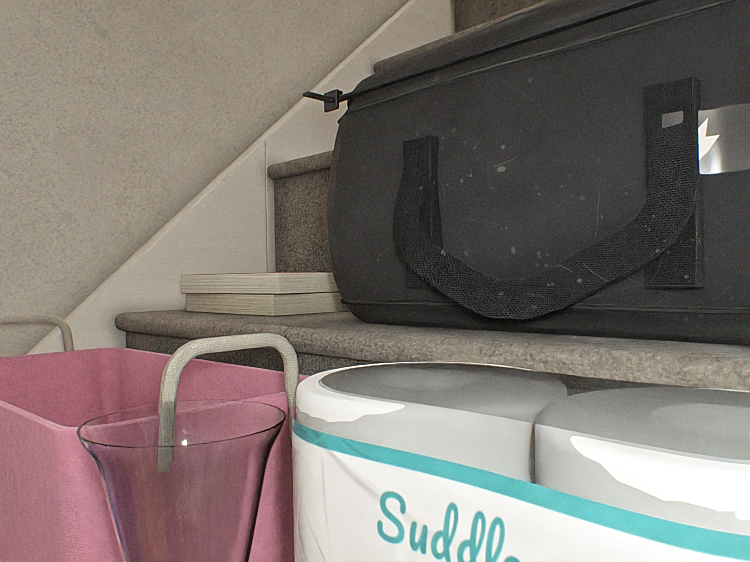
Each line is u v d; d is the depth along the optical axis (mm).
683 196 277
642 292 314
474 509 167
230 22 876
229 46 875
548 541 150
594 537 140
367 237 449
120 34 761
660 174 287
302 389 231
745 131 273
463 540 170
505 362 337
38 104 693
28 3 685
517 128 361
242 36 890
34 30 690
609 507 137
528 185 354
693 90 281
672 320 309
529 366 327
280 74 940
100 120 744
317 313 641
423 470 179
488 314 341
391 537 188
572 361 310
